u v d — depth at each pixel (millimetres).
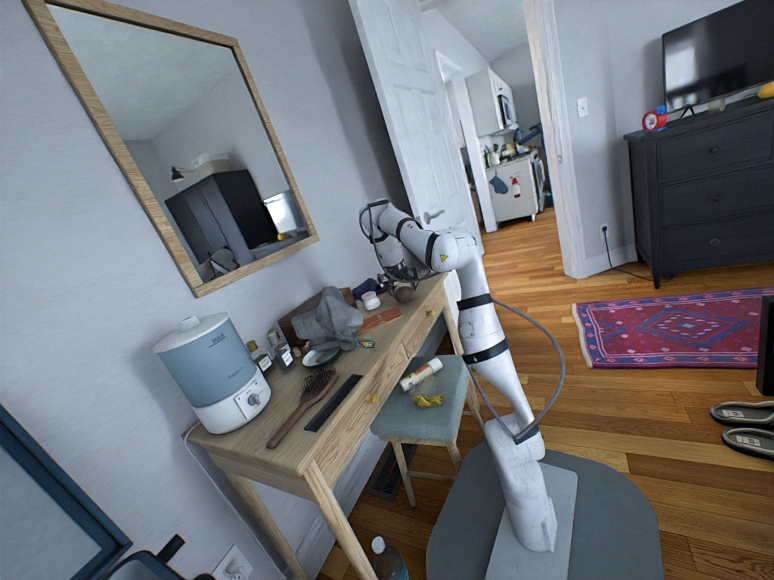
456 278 1755
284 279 1087
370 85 1779
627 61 1930
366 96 1725
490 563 672
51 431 580
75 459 603
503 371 591
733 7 1524
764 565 746
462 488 855
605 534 664
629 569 602
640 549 624
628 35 1881
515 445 576
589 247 2321
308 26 1367
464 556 707
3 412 496
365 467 1312
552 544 654
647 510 679
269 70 1144
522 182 4250
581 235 2257
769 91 1425
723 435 1021
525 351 1780
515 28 4729
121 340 684
